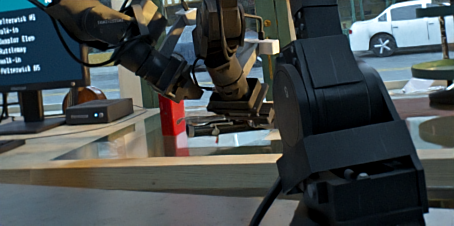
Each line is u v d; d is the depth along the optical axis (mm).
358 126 425
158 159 890
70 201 742
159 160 882
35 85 1364
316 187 385
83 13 857
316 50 433
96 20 854
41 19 1360
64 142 1136
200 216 626
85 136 1181
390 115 421
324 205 395
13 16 1386
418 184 389
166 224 612
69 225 644
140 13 910
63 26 879
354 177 381
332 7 457
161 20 940
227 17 842
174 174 844
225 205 656
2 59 1396
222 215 622
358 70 429
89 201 732
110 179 879
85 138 1157
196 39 906
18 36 1381
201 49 876
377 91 426
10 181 940
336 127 419
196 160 855
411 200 387
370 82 428
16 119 1595
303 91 412
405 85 3280
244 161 816
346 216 375
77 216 674
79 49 1325
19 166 950
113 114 1346
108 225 629
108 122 1327
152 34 925
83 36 869
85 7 861
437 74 1076
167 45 933
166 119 1075
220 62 889
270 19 3619
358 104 420
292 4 473
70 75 1331
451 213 555
